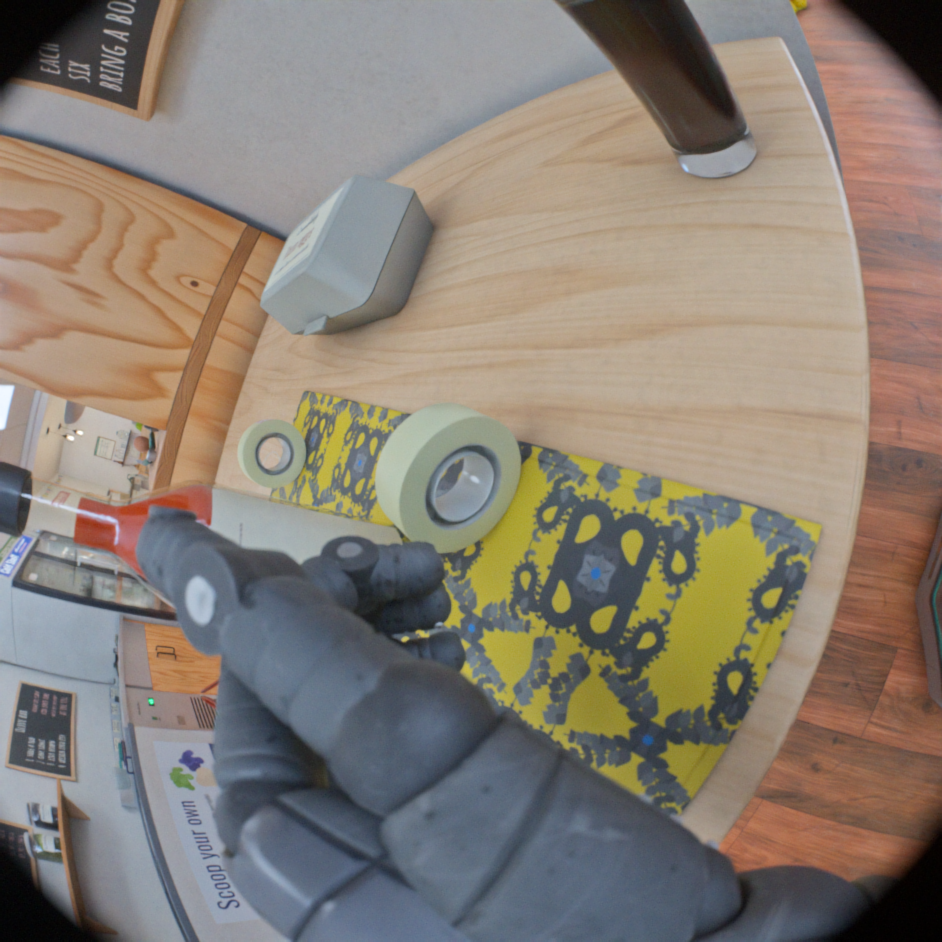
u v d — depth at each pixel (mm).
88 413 6536
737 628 103
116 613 2203
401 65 252
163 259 495
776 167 113
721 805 85
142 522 128
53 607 1840
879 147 491
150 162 403
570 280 185
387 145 375
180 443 577
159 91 254
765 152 117
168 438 562
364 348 315
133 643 2029
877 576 511
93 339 446
